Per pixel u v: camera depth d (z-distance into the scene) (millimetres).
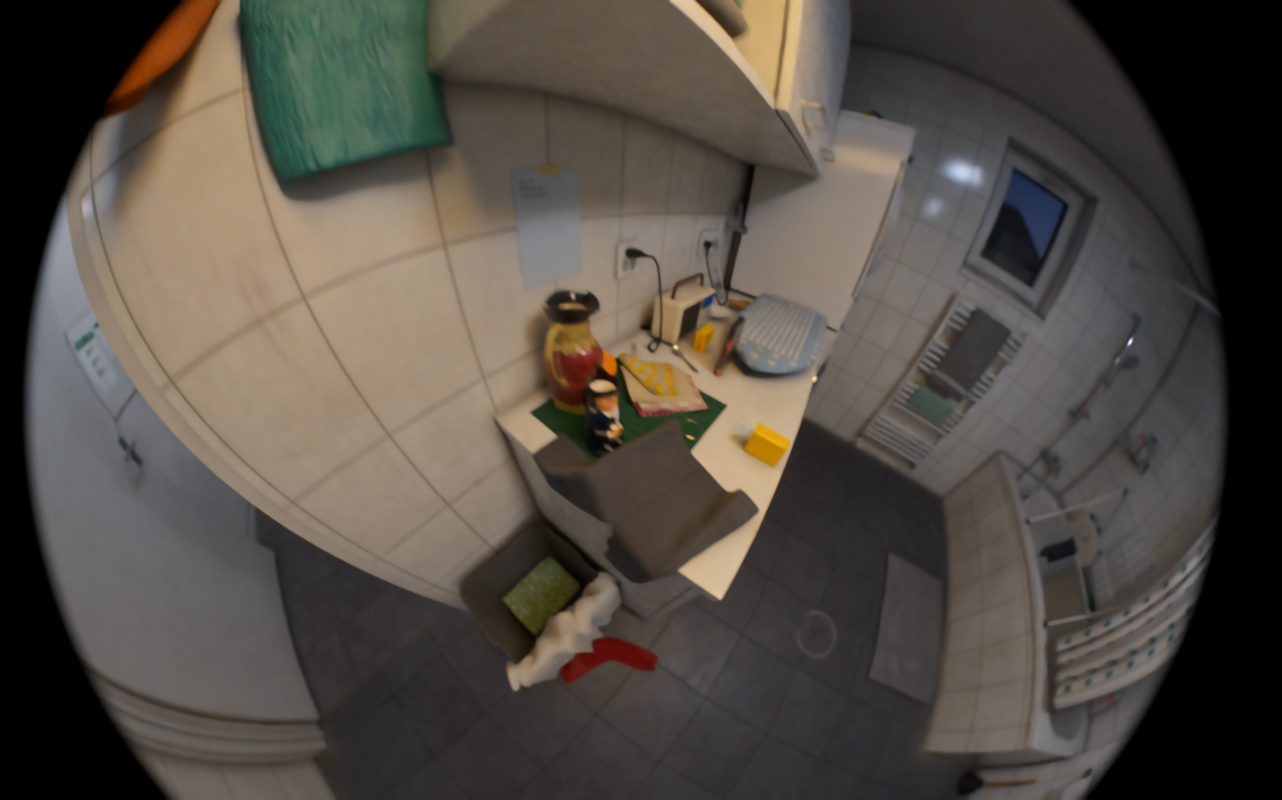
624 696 753
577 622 621
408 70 133
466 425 505
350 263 231
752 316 858
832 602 979
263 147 86
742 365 746
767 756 547
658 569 358
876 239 717
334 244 205
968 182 568
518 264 432
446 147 243
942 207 726
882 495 1400
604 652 870
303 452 260
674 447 504
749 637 909
